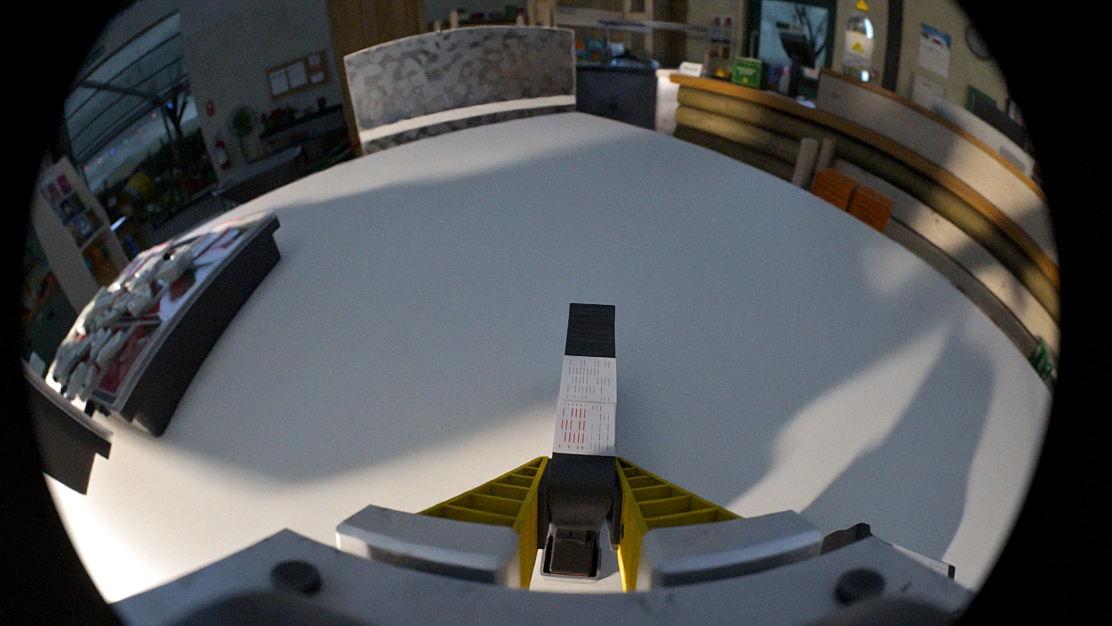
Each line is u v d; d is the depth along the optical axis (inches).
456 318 8.29
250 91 104.71
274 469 5.13
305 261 11.07
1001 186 8.31
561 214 12.22
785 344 7.03
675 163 16.94
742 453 5.21
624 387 6.56
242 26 81.86
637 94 62.27
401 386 6.78
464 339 7.74
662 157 17.73
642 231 11.11
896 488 3.80
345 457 5.50
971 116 11.13
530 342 7.59
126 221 52.19
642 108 63.85
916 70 45.04
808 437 5.18
